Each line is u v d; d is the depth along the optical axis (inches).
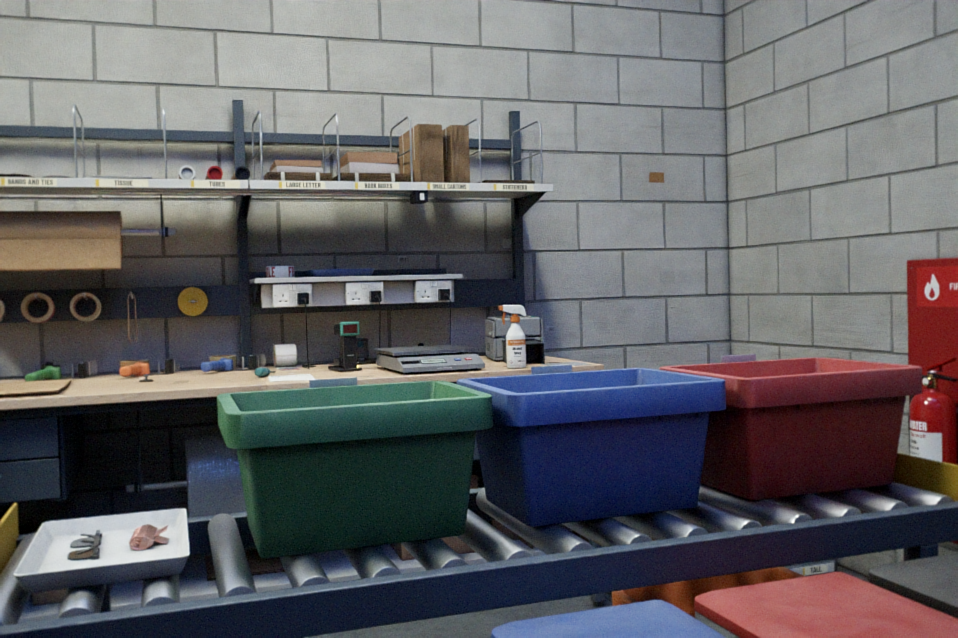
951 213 124.57
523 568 51.20
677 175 170.56
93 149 137.86
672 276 170.55
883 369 64.44
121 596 118.77
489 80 158.24
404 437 53.87
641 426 59.05
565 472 57.66
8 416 106.88
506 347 127.66
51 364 131.61
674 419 59.80
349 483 53.12
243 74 144.79
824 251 149.01
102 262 126.19
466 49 156.80
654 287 169.36
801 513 59.05
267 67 145.97
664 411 58.44
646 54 168.05
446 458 54.91
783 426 62.73
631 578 53.43
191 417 143.09
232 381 119.96
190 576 126.49
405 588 49.00
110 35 138.36
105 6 138.07
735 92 170.54
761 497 62.88
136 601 116.64
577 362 134.75
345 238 150.48
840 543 58.27
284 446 51.61
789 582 54.38
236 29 144.31
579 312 164.66
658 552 53.98
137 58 139.65
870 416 65.11
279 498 51.89
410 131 136.82
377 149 152.08
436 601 49.57
